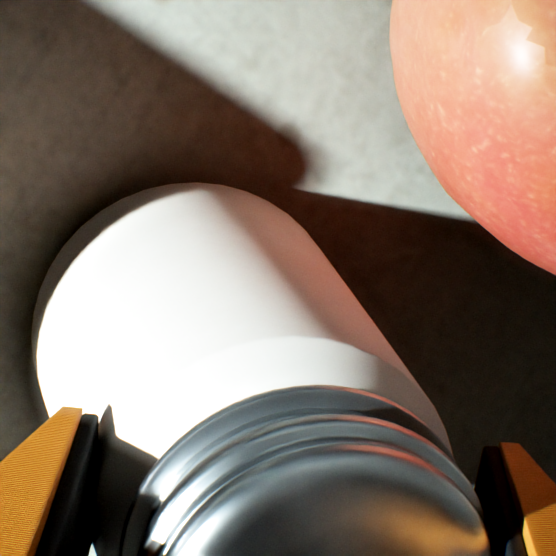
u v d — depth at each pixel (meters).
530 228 0.164
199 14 0.206
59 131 0.207
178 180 0.211
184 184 0.204
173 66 0.207
